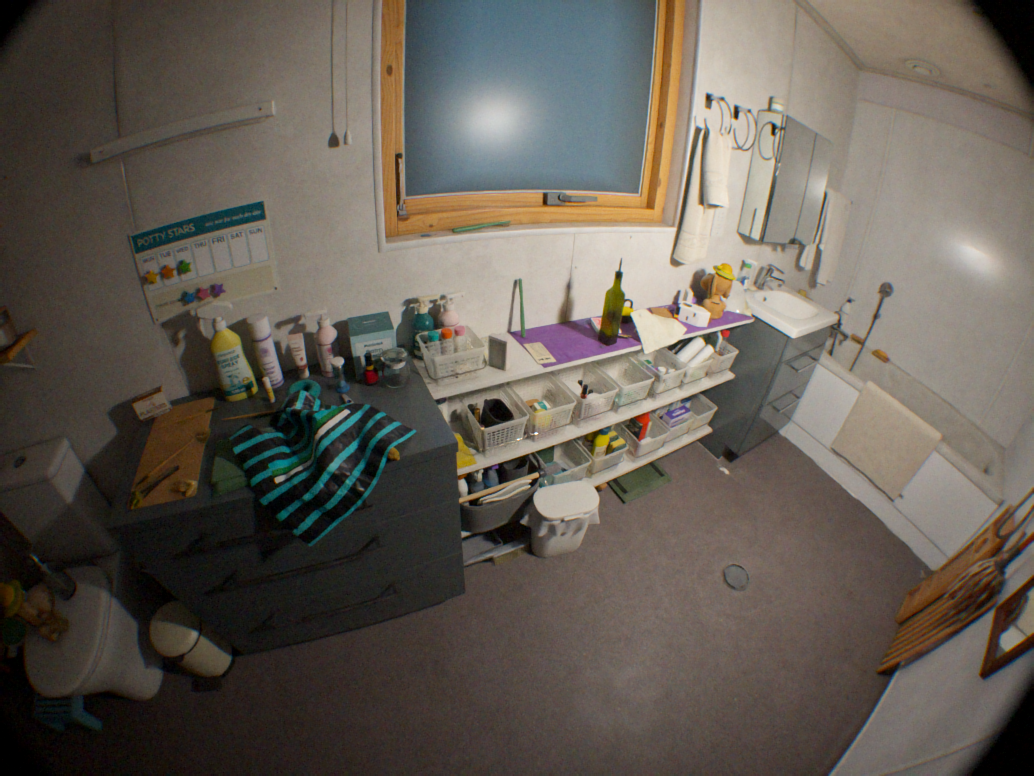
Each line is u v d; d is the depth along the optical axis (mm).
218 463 692
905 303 1595
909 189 1357
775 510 1609
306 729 836
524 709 972
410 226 1037
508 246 1116
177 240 691
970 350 1237
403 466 788
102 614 627
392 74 778
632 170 1299
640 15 942
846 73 1274
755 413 1637
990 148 789
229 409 856
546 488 1381
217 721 773
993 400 1121
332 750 798
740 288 1505
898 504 1360
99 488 846
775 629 1122
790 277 1963
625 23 948
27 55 241
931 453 1181
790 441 2014
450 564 1076
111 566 785
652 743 850
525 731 911
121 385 770
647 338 1264
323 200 825
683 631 1175
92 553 771
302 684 960
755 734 808
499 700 996
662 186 1321
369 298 1017
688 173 1236
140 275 678
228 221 735
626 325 1365
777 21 967
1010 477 835
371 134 787
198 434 770
